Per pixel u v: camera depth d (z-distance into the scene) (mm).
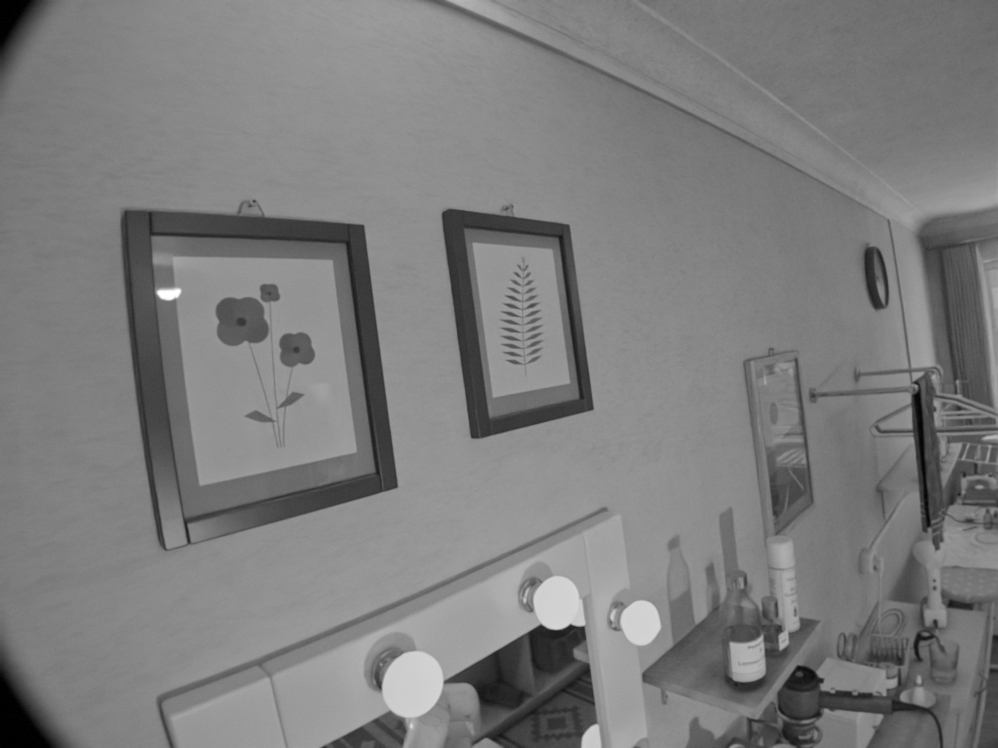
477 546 662
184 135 470
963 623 1658
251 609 473
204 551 451
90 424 400
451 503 642
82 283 404
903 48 1140
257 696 433
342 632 522
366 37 618
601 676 749
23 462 363
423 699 467
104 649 384
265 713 435
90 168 412
